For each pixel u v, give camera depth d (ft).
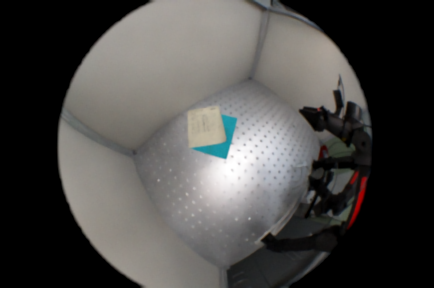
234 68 1.748
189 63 1.084
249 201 1.257
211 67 1.403
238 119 1.805
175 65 0.973
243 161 1.500
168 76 1.057
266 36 0.926
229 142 1.626
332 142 2.473
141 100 1.027
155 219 0.974
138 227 0.583
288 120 1.815
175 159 1.534
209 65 1.337
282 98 2.099
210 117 1.828
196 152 1.574
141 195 1.113
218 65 1.445
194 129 1.736
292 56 0.930
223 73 1.715
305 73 0.990
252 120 1.796
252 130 1.709
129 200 0.793
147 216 0.883
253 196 1.283
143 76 0.773
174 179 1.409
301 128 1.737
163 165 1.496
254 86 2.292
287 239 0.528
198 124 1.774
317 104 1.201
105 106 0.568
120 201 0.626
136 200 0.927
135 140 1.434
